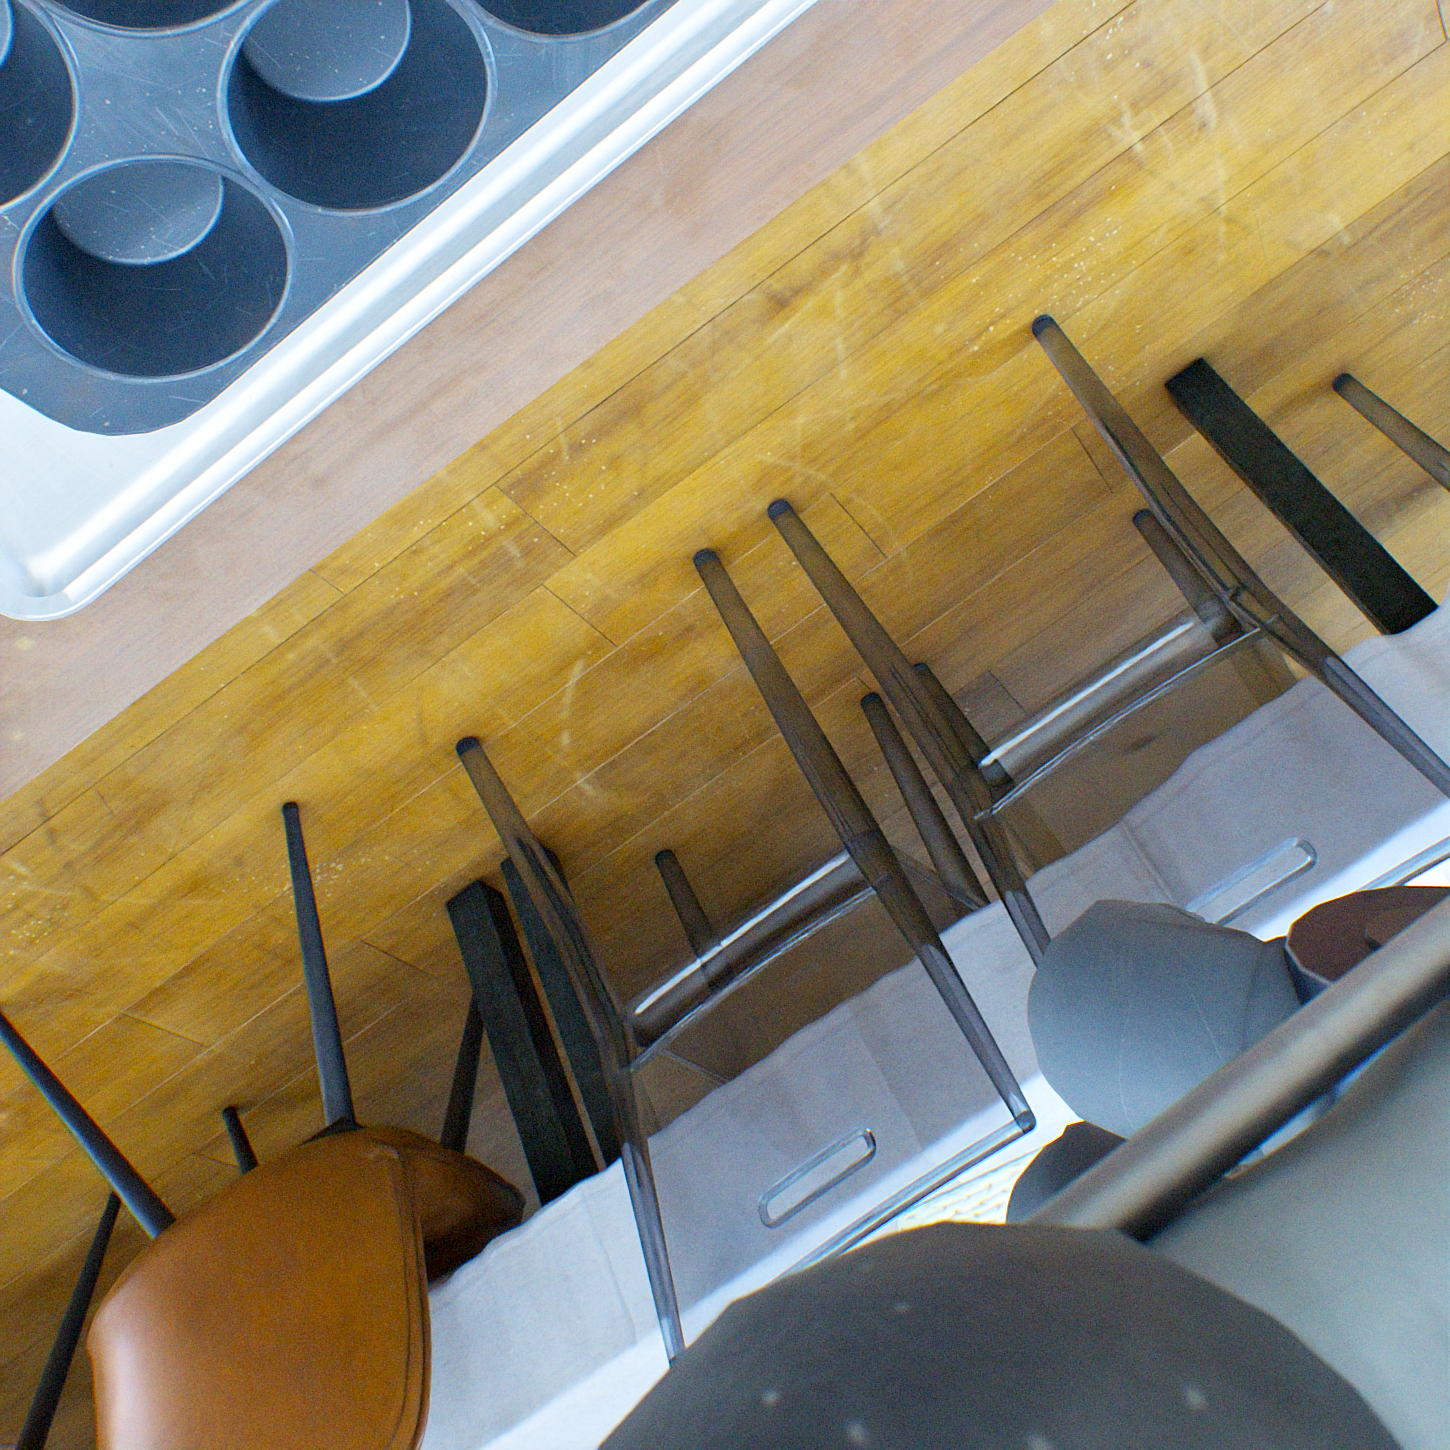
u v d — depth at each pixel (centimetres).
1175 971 9.6
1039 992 10.1
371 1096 273.1
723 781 254.3
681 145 63.8
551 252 64.7
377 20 55.8
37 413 60.8
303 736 214.9
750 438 210.8
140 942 228.4
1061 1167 10.9
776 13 60.4
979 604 250.0
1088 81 194.6
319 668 208.4
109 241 57.3
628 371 196.6
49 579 64.9
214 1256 191.6
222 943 234.9
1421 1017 5.1
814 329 203.2
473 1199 211.7
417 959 254.1
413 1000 260.5
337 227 54.5
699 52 60.5
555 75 53.9
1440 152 224.6
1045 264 210.6
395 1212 191.1
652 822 254.2
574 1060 222.9
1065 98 194.9
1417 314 244.8
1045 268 211.1
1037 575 250.8
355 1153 196.0
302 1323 182.0
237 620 70.6
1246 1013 9.3
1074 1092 9.9
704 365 200.3
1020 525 241.7
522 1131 221.2
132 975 232.1
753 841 267.4
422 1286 185.0
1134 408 234.7
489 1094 286.1
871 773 267.5
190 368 56.0
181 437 63.7
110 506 64.4
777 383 206.6
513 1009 231.6
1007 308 213.1
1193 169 209.7
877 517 229.2
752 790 258.5
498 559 207.9
